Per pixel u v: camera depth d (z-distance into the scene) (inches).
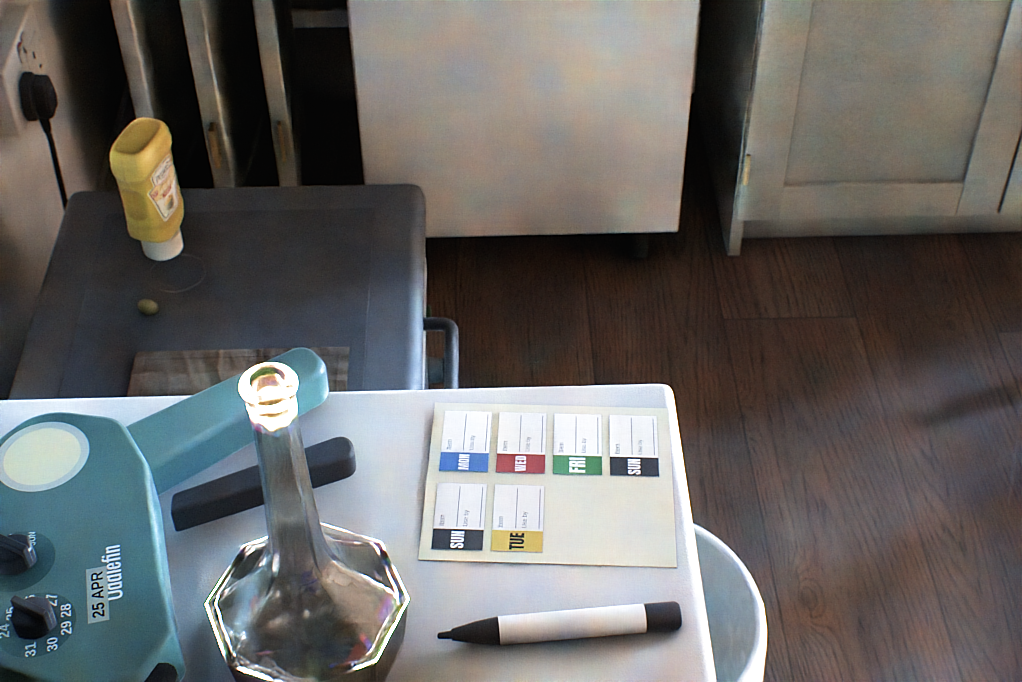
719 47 85.63
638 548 33.21
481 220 79.47
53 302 57.68
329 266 59.02
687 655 31.19
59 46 72.79
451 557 33.07
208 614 32.06
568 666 31.02
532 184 77.80
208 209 61.80
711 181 89.73
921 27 73.49
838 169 79.74
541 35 71.30
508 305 81.81
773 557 69.02
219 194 62.53
